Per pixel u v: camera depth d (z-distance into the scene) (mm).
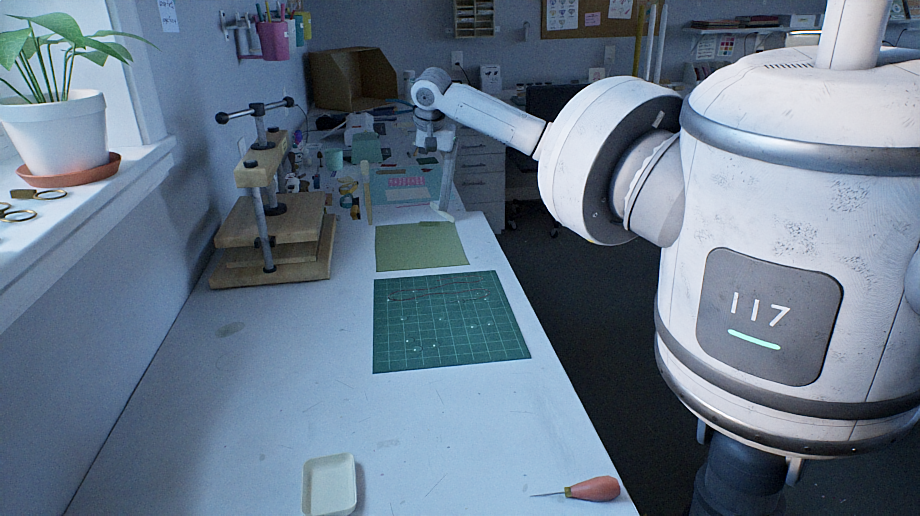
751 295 584
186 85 1163
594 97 686
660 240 682
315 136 2640
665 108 689
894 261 515
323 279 1120
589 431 728
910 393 599
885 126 483
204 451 710
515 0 3496
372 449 707
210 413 773
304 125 2857
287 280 1095
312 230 1098
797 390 603
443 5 3446
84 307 709
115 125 905
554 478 660
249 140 1687
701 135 590
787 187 527
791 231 537
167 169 973
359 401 790
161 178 977
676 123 716
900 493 1685
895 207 496
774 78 553
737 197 565
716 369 654
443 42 3534
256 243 1064
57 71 861
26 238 582
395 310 1004
